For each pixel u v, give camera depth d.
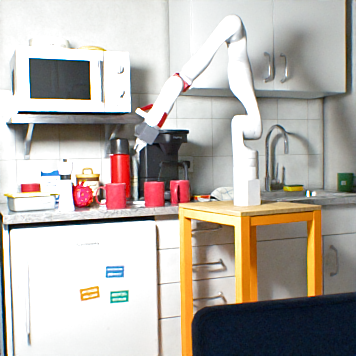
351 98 2.891
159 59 2.740
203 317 0.703
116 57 2.261
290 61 2.676
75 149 2.596
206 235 2.254
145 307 2.126
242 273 1.745
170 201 2.405
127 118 2.292
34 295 1.966
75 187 2.179
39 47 2.145
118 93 2.243
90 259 2.036
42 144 2.538
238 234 1.748
